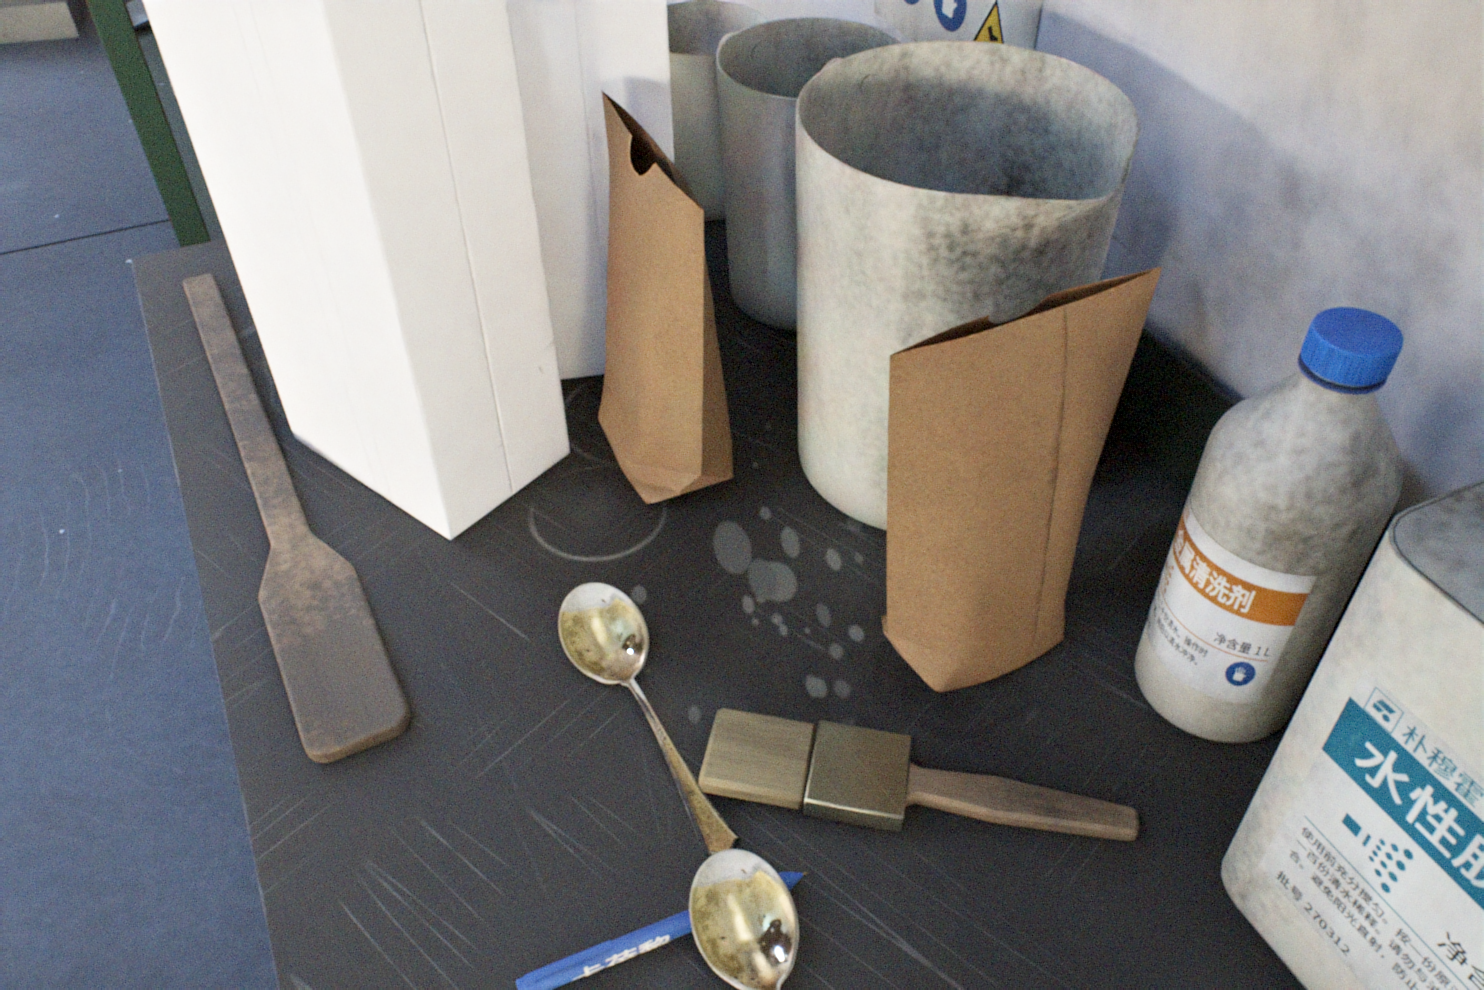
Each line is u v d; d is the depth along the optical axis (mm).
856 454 742
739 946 568
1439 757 441
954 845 610
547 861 605
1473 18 551
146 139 1994
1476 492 455
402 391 697
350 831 618
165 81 2676
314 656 686
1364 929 505
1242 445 554
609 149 722
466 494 761
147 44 2816
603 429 840
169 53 652
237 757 651
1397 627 440
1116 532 772
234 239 728
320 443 817
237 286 981
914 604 643
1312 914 532
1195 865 603
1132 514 784
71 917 1467
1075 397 583
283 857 608
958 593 628
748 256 905
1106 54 769
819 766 626
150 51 2788
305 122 602
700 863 604
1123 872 600
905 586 636
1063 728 662
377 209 612
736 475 813
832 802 610
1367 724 467
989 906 587
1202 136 716
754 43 892
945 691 681
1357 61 610
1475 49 555
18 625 1801
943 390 550
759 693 680
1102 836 609
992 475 585
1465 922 454
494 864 604
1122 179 607
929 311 648
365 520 783
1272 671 608
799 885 595
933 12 926
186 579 1866
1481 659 412
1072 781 638
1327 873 515
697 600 731
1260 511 549
